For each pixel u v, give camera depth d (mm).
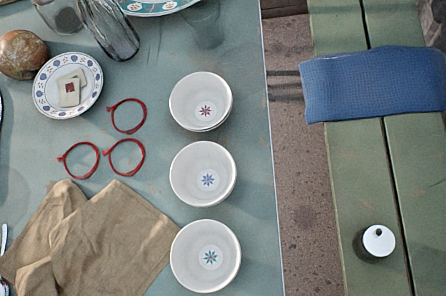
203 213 710
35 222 744
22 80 845
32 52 807
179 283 680
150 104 789
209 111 748
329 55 1115
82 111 779
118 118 789
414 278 926
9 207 762
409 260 941
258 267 671
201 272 657
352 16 1150
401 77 1069
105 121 790
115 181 740
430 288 916
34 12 895
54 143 790
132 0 838
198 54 808
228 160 677
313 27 1155
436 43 1313
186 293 673
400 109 1042
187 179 703
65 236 700
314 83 1096
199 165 712
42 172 775
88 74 818
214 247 673
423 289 917
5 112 826
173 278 684
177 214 716
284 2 1581
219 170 707
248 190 712
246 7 827
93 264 706
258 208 700
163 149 757
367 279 938
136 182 744
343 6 1163
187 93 741
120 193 730
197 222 642
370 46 1119
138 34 842
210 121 738
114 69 823
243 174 722
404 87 1060
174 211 718
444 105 1033
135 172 748
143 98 795
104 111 797
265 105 757
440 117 1030
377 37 1120
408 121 1038
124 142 771
